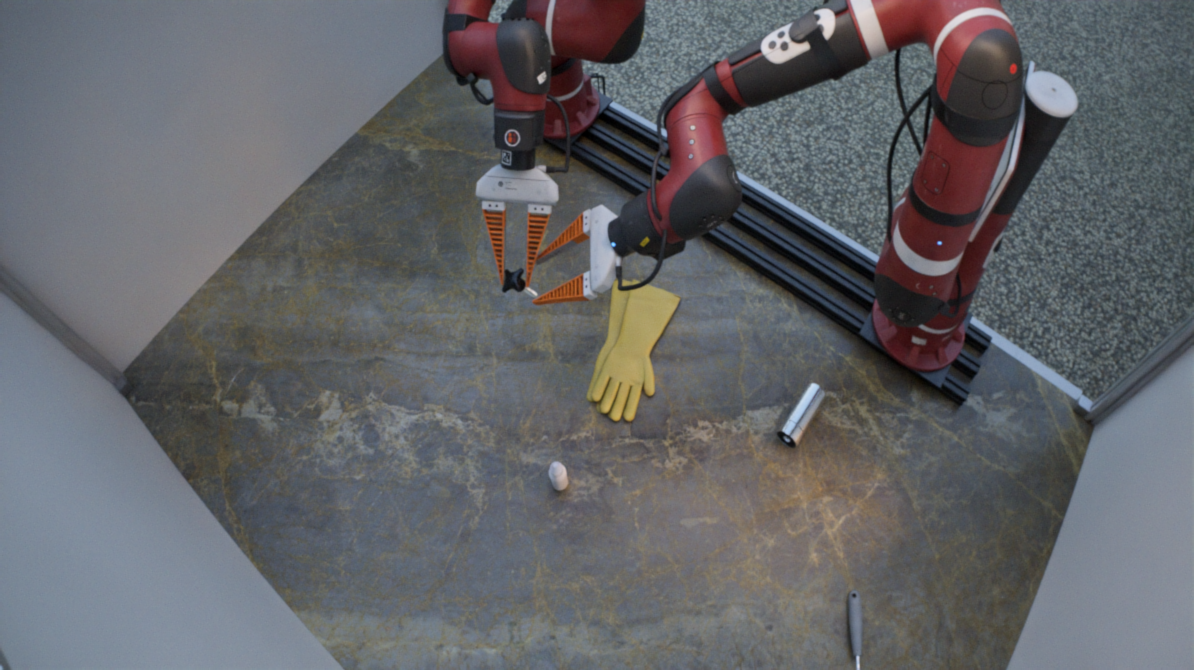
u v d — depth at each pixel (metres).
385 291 1.532
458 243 1.582
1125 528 0.950
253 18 1.340
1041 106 0.852
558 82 1.569
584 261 1.542
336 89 1.639
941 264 0.917
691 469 1.313
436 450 1.354
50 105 1.055
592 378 1.405
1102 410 1.264
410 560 1.256
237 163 1.494
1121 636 0.800
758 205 1.577
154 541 0.846
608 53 1.351
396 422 1.385
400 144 1.739
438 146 1.727
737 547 1.241
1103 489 1.105
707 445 1.334
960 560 1.199
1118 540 0.953
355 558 1.260
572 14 1.321
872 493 1.271
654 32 3.242
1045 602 1.100
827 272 1.465
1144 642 0.739
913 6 0.792
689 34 3.226
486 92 1.809
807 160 2.830
